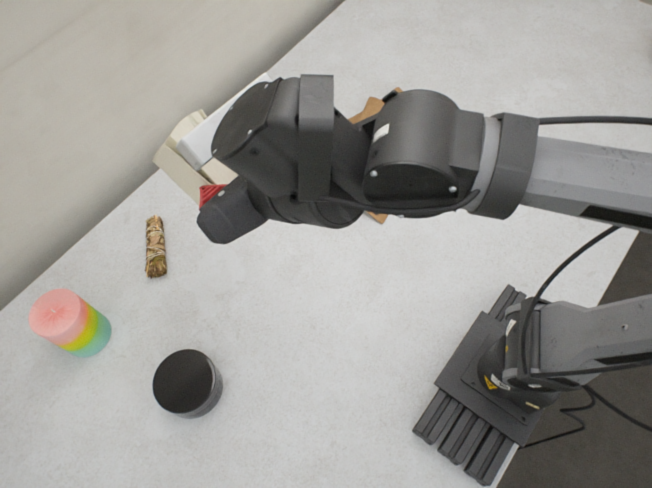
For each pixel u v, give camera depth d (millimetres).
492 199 276
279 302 748
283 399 681
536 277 751
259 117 286
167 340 727
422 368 694
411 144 268
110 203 895
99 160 819
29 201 755
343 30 1023
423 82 947
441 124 276
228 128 313
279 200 358
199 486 635
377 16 1039
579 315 483
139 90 804
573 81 933
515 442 614
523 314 529
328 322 730
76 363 716
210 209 394
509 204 277
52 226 818
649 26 993
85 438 668
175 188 854
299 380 692
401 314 732
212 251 793
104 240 810
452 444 619
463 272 760
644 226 281
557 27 1002
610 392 1435
